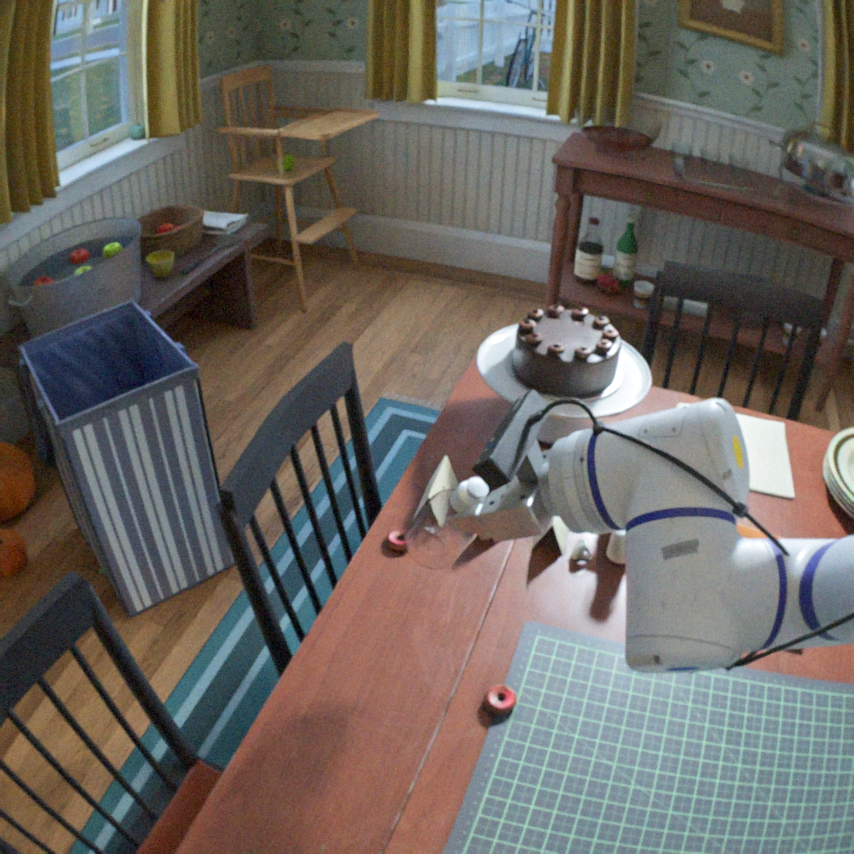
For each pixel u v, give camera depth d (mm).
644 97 2635
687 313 2685
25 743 1411
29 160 1882
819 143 2048
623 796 694
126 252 2058
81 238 2258
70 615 750
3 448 2004
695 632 524
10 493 1944
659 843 641
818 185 2216
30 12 1523
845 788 649
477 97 3029
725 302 1465
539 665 839
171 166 2799
